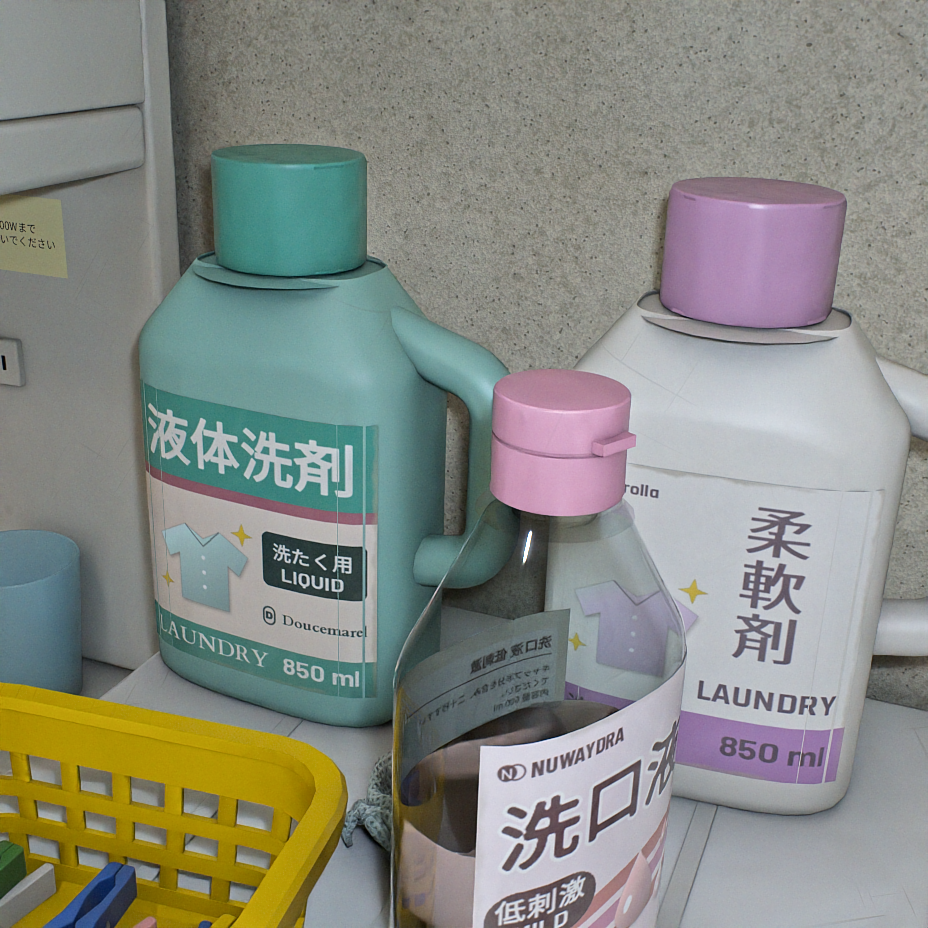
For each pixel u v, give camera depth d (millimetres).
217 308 518
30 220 672
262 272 502
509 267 622
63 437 717
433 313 647
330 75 624
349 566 525
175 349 525
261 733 426
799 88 542
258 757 419
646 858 371
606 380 332
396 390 502
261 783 421
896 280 554
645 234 590
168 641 589
